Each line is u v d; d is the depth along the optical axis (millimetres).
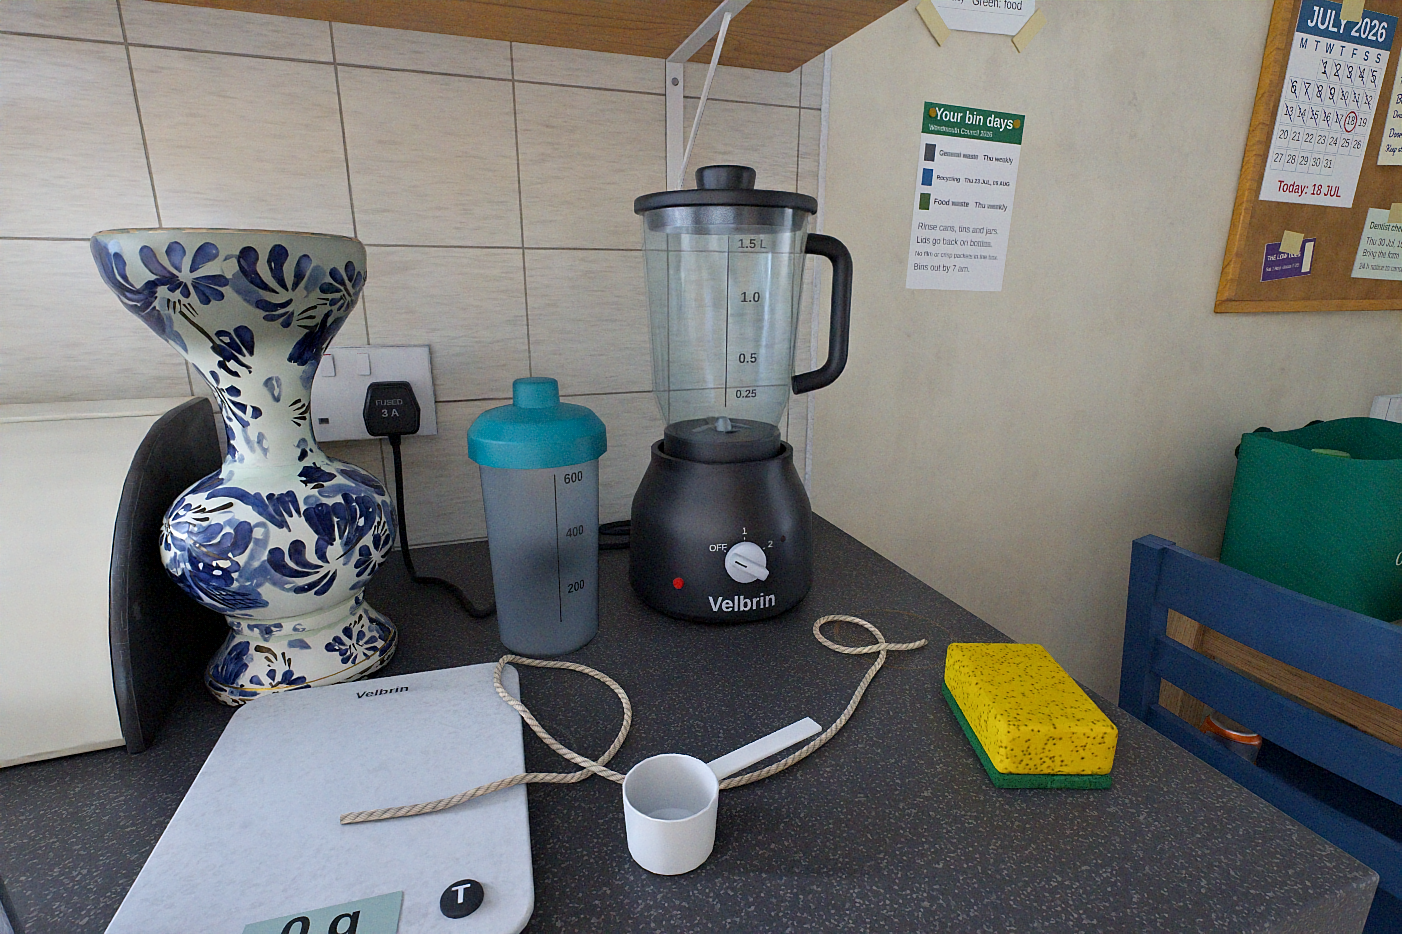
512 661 487
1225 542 1008
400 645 535
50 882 324
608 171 702
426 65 628
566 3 553
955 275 869
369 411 631
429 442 710
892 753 416
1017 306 914
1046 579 1061
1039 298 923
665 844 321
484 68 644
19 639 392
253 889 300
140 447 460
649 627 565
